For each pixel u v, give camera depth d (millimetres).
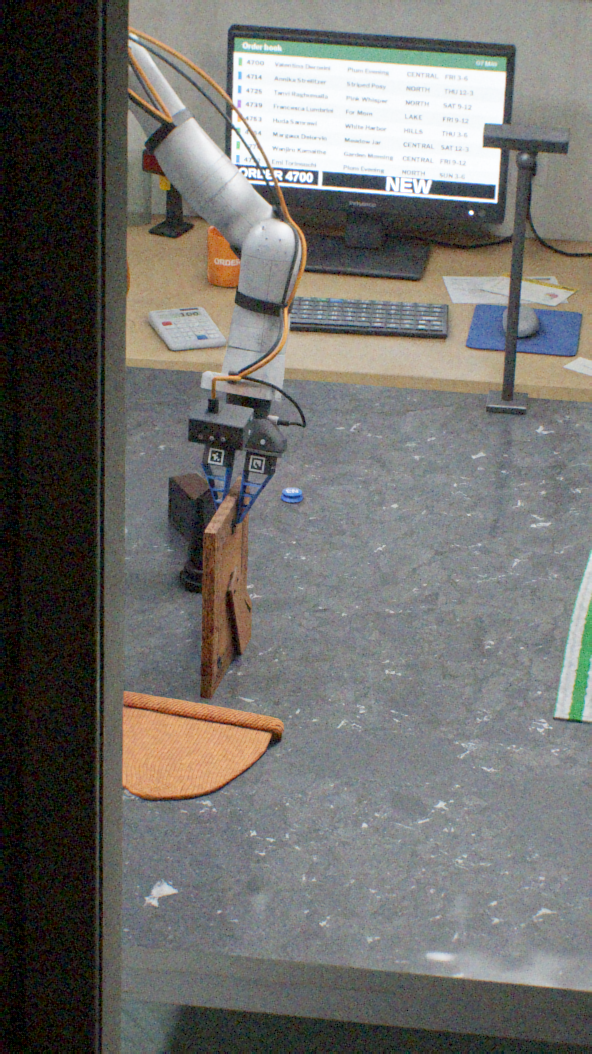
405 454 3962
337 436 4012
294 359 4643
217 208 3219
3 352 1936
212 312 4829
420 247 5129
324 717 3259
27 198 1869
